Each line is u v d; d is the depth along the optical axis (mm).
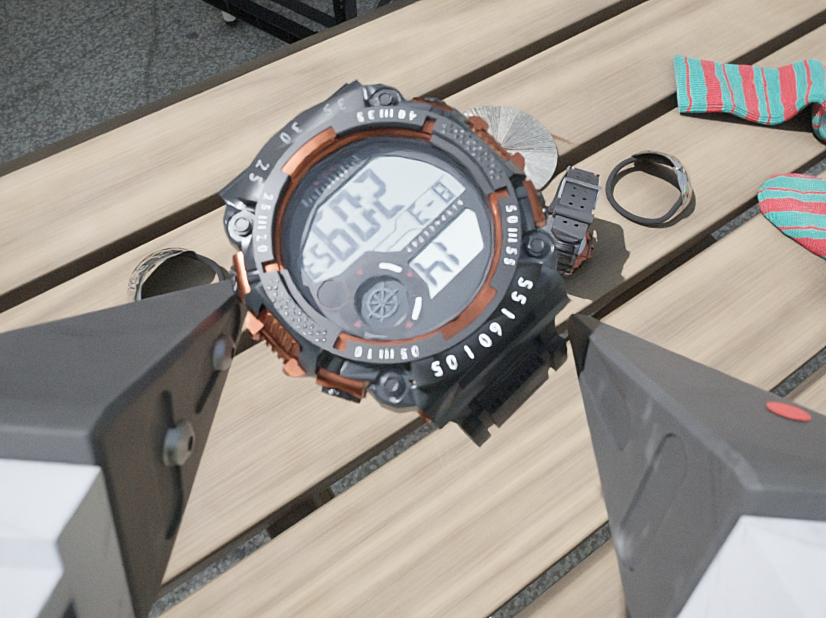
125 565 61
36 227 425
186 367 74
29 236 421
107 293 403
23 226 425
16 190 439
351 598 325
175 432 71
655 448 75
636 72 516
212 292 97
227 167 455
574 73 513
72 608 50
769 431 68
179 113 477
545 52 523
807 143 485
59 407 53
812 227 437
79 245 419
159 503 69
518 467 360
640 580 76
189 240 424
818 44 540
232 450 359
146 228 432
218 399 92
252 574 329
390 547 337
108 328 74
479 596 328
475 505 349
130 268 412
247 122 475
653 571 73
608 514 87
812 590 51
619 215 447
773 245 439
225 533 338
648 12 552
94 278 408
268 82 496
